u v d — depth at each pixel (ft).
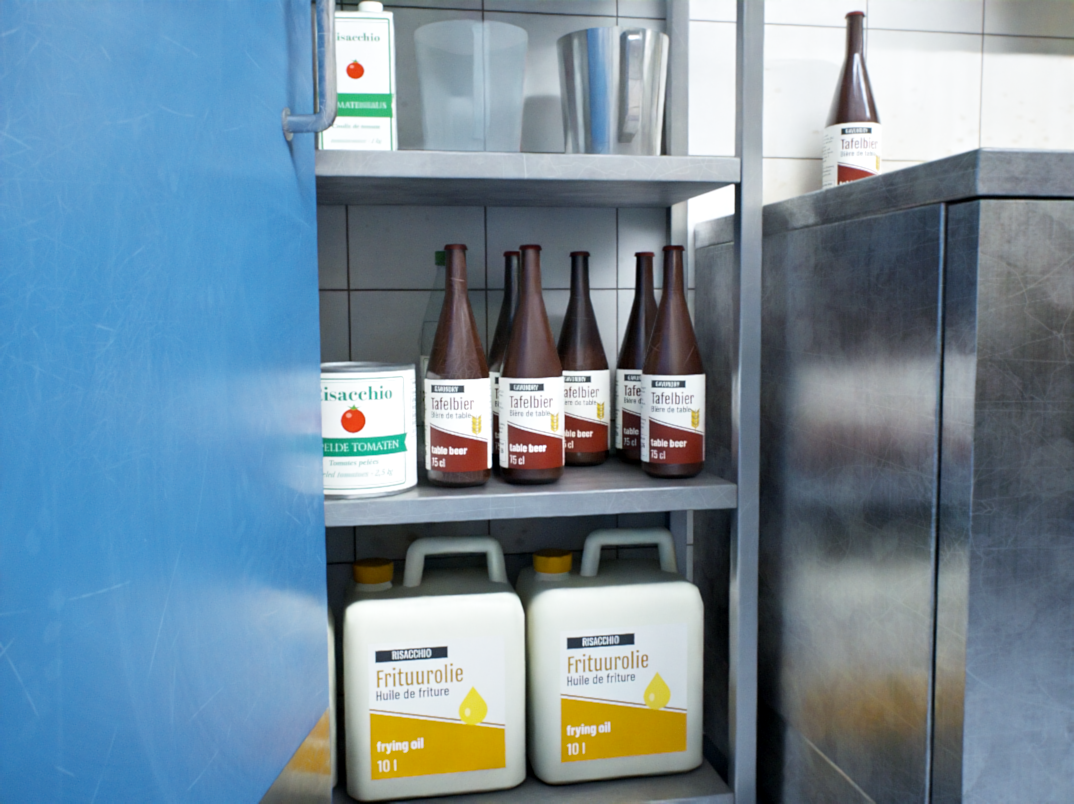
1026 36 5.226
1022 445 2.819
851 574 3.473
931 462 2.975
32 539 1.789
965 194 2.783
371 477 3.819
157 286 2.278
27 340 1.774
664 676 4.262
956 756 2.904
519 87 4.378
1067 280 2.801
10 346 1.724
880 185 3.222
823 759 3.718
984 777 2.889
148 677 2.233
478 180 3.820
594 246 4.899
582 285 4.541
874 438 3.297
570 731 4.205
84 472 1.964
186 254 2.433
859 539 3.412
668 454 4.157
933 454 2.964
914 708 3.099
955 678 2.899
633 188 4.105
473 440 3.996
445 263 4.041
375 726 4.050
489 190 4.132
